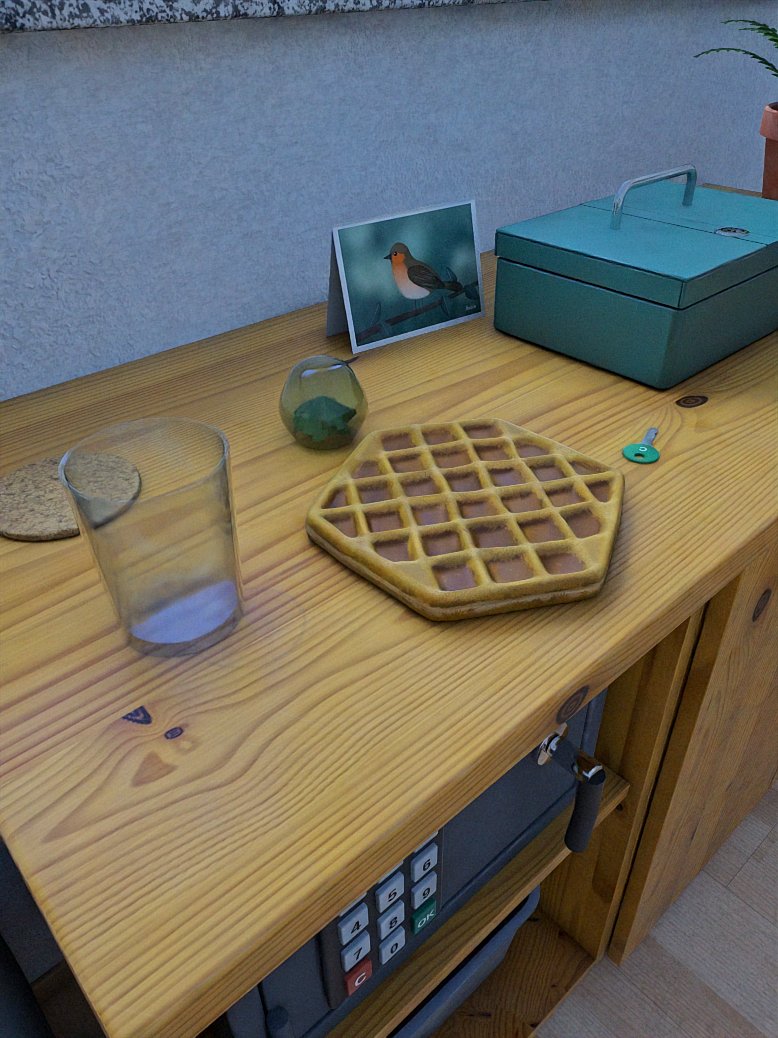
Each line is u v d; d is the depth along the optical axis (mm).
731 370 628
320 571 428
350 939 480
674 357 579
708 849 955
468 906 619
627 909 832
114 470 507
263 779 319
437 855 525
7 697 357
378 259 656
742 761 857
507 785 577
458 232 692
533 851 657
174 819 304
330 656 375
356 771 321
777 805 1140
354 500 451
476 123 813
